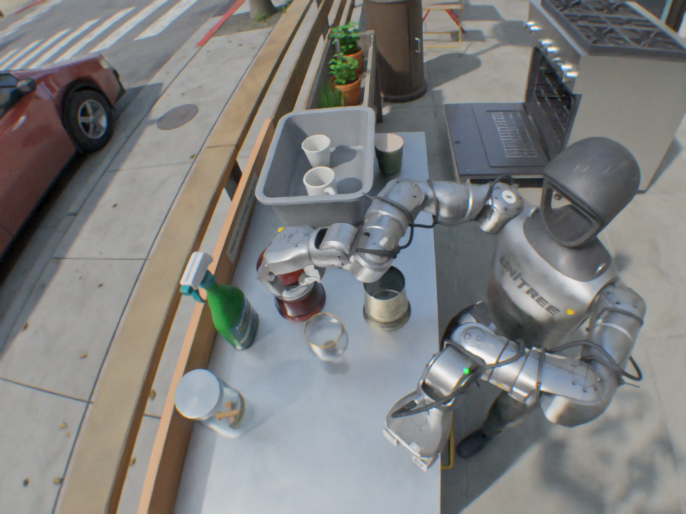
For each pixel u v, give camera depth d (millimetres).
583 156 415
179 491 632
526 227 593
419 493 590
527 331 657
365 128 1137
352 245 526
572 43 1436
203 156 1146
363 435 671
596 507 1101
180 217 983
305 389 744
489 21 3800
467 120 2284
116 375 709
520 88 2838
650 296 1587
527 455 1279
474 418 1410
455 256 1918
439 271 1876
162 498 582
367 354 776
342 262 534
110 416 651
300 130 1172
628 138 1641
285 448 672
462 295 1773
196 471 656
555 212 520
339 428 686
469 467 1293
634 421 1263
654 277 1645
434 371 430
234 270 958
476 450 1311
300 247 557
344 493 607
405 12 2337
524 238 589
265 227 1042
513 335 718
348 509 588
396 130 2649
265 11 4748
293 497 612
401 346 776
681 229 1789
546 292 560
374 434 670
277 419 711
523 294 604
